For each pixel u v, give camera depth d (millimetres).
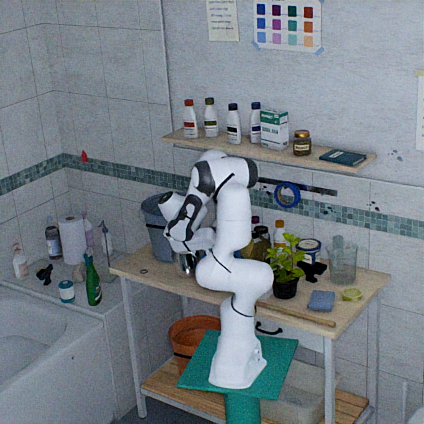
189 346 3405
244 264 2439
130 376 3672
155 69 3422
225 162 2449
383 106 2865
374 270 3148
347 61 2881
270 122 3046
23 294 3700
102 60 3588
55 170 3972
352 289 2974
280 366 2577
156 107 3502
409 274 3059
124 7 3392
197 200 2631
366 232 3102
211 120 3249
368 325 3270
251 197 3378
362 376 3393
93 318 3450
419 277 3038
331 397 2902
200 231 2953
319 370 3363
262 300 2982
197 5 3176
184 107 3420
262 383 2498
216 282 2456
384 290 3156
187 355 3412
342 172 3074
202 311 3830
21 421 3121
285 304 2943
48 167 3927
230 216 2388
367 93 2882
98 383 3483
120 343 3561
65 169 4029
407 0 2664
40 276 3654
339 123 2999
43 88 3802
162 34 3324
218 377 2516
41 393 3187
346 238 3169
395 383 3303
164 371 3665
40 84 3782
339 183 3089
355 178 3036
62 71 3768
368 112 2909
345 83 2920
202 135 3312
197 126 3270
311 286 3056
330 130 3034
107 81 3618
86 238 3983
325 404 2932
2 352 3709
